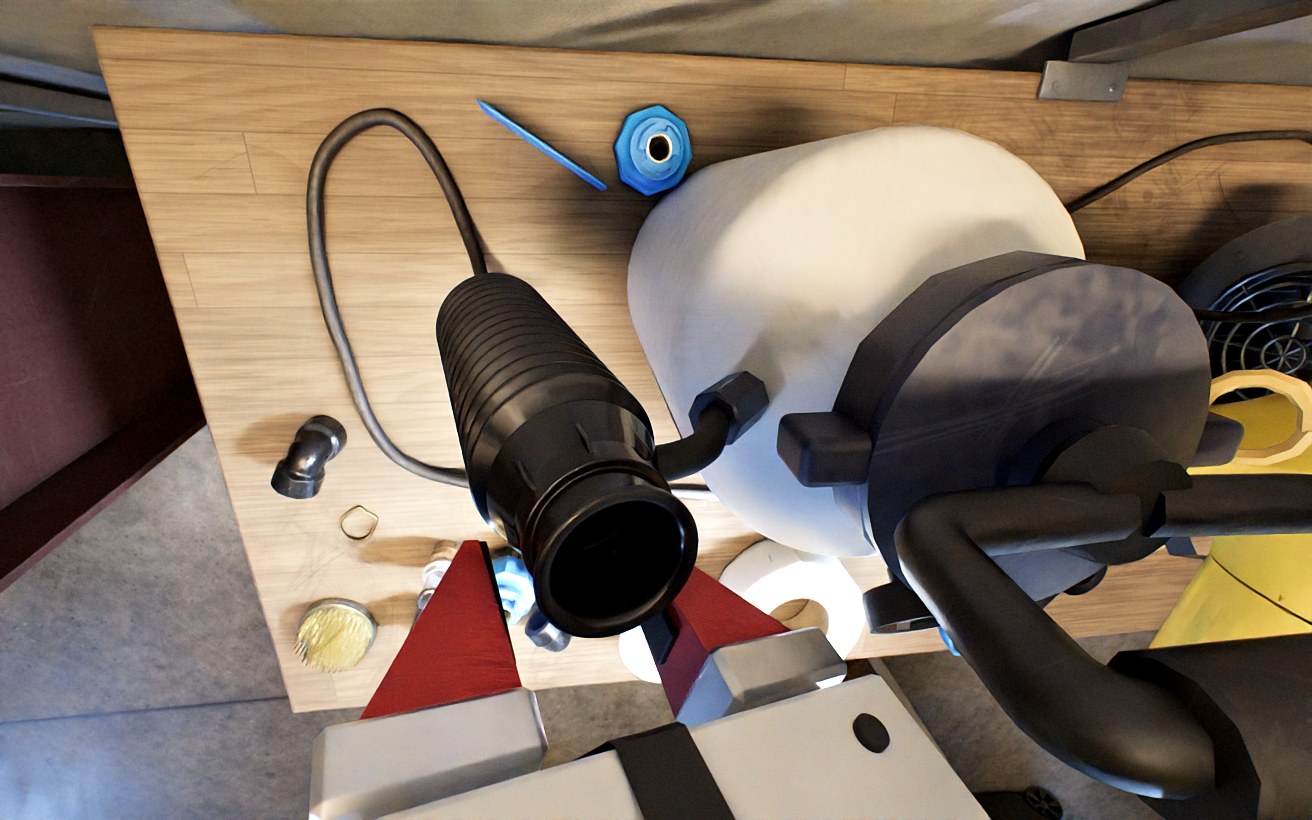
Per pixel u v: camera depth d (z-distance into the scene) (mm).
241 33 388
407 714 80
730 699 104
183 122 401
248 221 429
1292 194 539
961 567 107
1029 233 198
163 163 409
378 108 405
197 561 1506
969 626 98
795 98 449
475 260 433
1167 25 385
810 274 200
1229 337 488
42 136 1128
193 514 1457
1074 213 516
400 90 412
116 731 1669
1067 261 153
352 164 425
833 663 116
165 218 421
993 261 169
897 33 492
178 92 395
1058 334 150
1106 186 507
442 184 429
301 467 456
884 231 194
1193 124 501
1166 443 169
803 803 80
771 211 211
